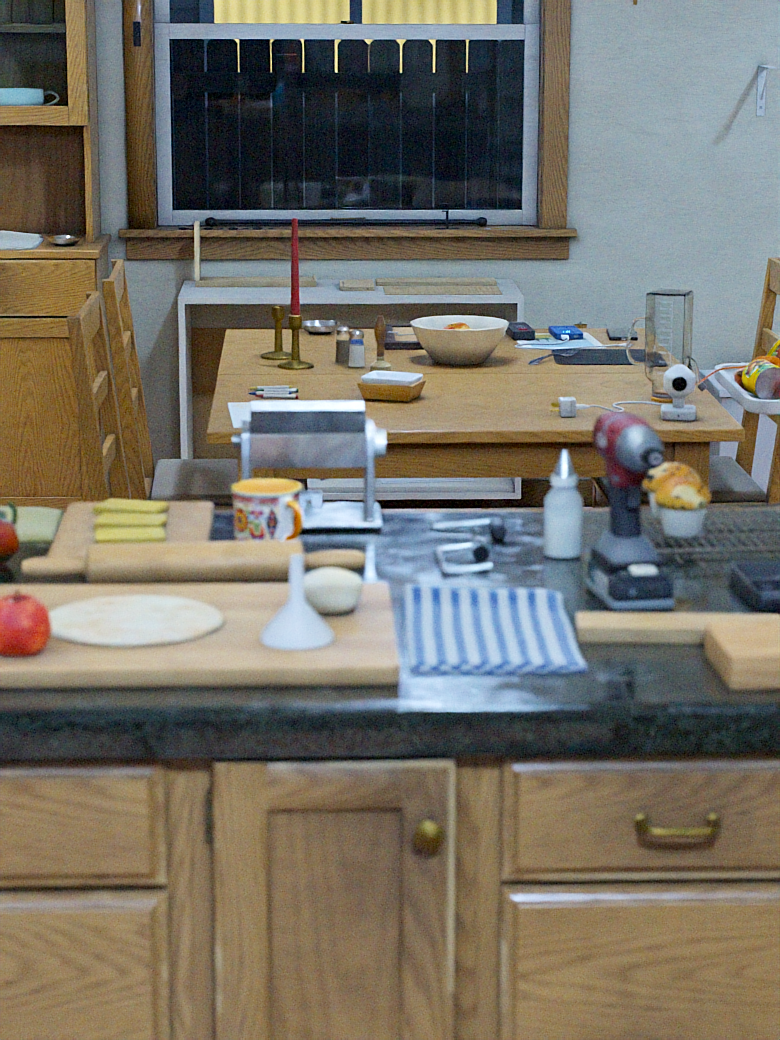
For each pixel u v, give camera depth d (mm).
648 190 7446
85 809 2550
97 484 5017
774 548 3129
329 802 2559
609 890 2604
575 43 7338
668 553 3181
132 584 2927
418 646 2718
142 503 3314
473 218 7522
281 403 3351
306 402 3352
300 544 2998
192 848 2587
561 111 7364
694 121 7405
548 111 7363
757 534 3212
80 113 7014
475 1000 2639
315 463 3293
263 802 2557
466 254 7454
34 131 7310
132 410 5586
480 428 4856
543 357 5657
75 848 2560
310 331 6060
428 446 4911
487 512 3415
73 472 7104
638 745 2544
